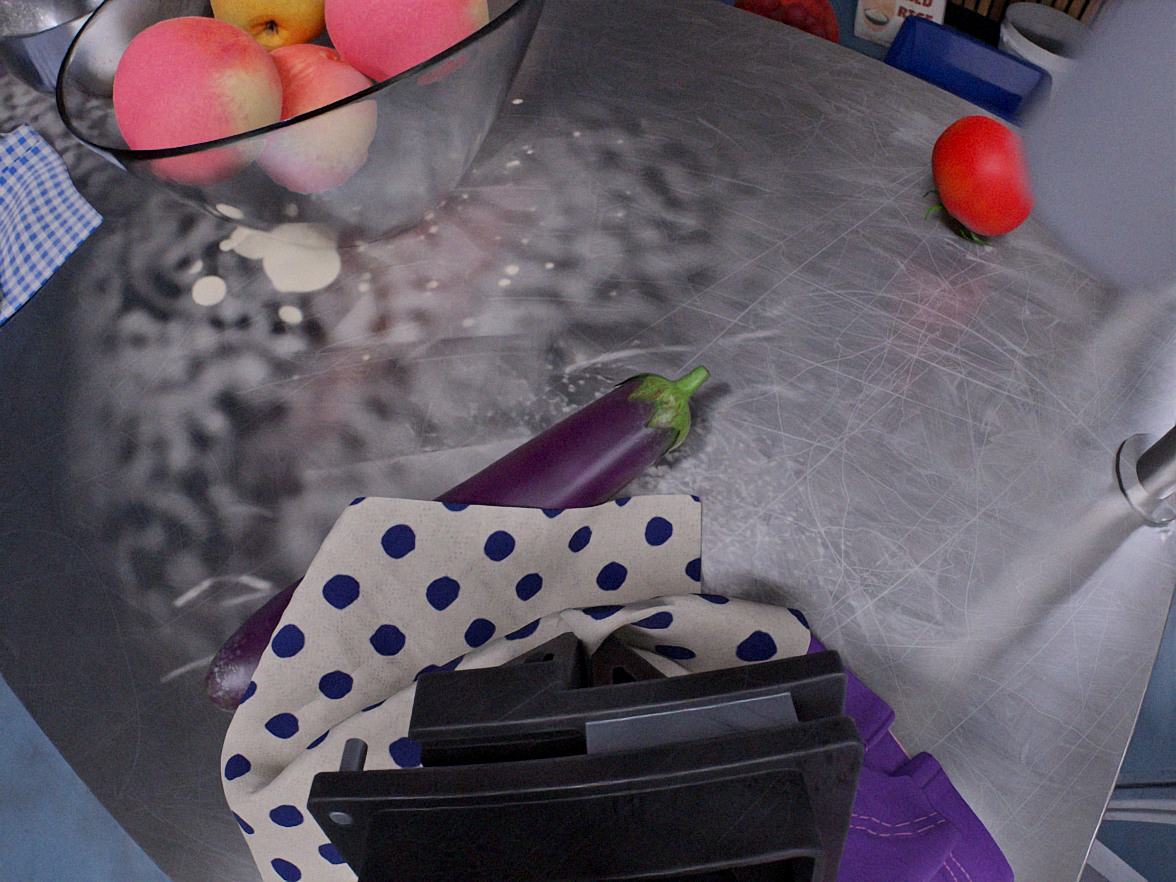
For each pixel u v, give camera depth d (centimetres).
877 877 21.4
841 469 31.5
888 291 35.6
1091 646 26.9
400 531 25.3
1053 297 35.1
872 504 30.7
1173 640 107.8
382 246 38.6
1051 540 29.2
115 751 27.2
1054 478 30.5
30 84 43.0
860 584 29.2
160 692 28.4
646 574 29.6
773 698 14.0
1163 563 28.1
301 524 31.7
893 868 21.6
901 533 30.0
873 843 22.4
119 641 29.5
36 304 39.4
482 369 34.7
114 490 33.0
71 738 27.4
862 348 34.1
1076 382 32.7
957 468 31.1
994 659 27.2
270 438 33.8
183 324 37.3
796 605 29.0
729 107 42.3
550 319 35.8
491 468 28.4
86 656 29.2
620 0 48.5
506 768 13.2
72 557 31.5
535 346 35.1
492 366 34.8
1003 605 28.2
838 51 44.9
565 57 45.3
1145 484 29.3
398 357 35.3
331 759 21.4
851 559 29.7
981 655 27.3
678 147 40.8
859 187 38.9
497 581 27.2
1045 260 36.2
